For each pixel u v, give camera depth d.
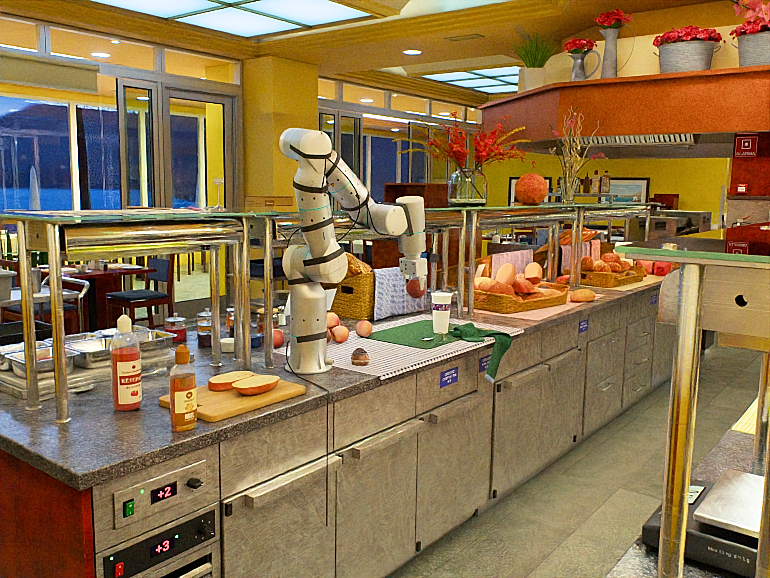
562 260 4.863
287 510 2.066
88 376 2.155
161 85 7.052
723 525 1.076
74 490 1.553
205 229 2.109
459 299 3.357
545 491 3.460
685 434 0.838
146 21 6.491
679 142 6.982
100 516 1.590
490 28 6.096
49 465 1.572
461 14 6.015
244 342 2.293
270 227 2.324
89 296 6.053
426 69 9.250
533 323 3.265
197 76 9.086
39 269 3.892
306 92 8.008
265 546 2.007
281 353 2.594
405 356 2.582
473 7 5.889
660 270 5.124
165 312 7.351
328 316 2.788
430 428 2.653
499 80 9.780
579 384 3.863
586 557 2.844
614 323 4.222
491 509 3.256
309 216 2.199
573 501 3.354
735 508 1.118
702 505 1.127
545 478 3.616
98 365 2.231
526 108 5.827
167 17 6.464
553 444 3.622
